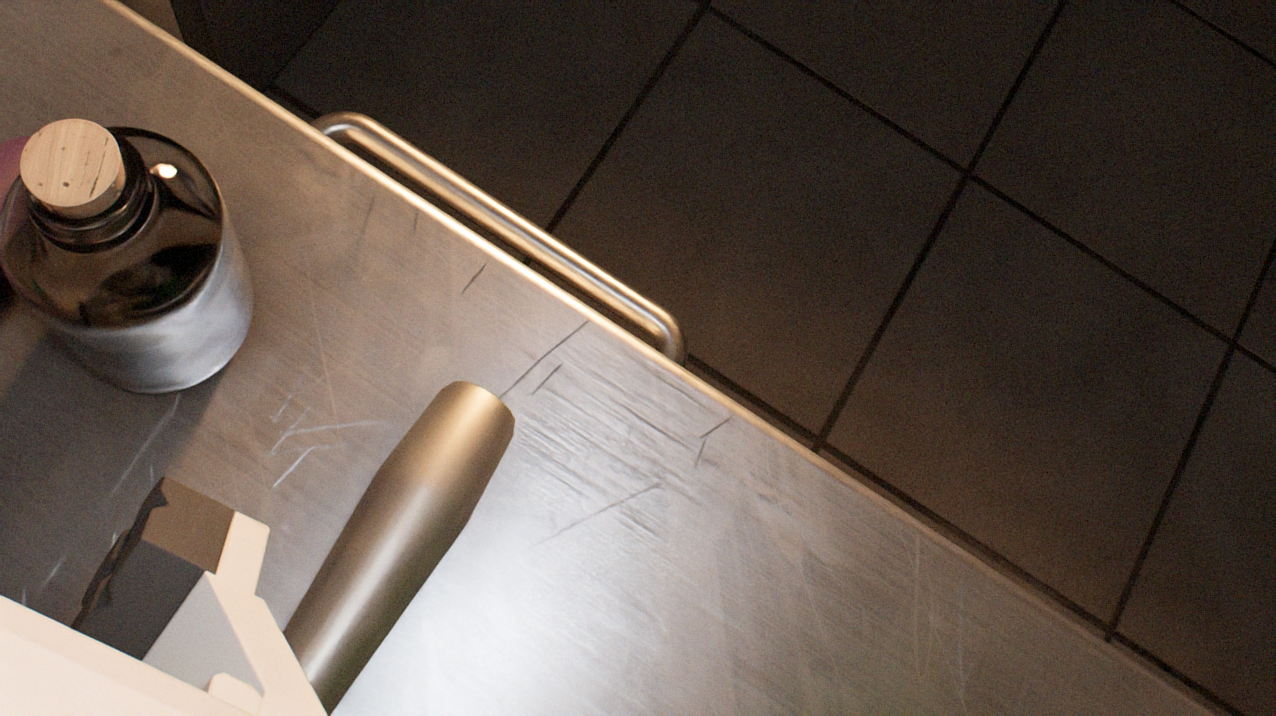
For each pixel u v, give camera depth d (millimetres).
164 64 352
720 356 1278
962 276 1355
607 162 1323
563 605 326
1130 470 1319
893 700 333
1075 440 1319
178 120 348
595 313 353
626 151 1331
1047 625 347
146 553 164
